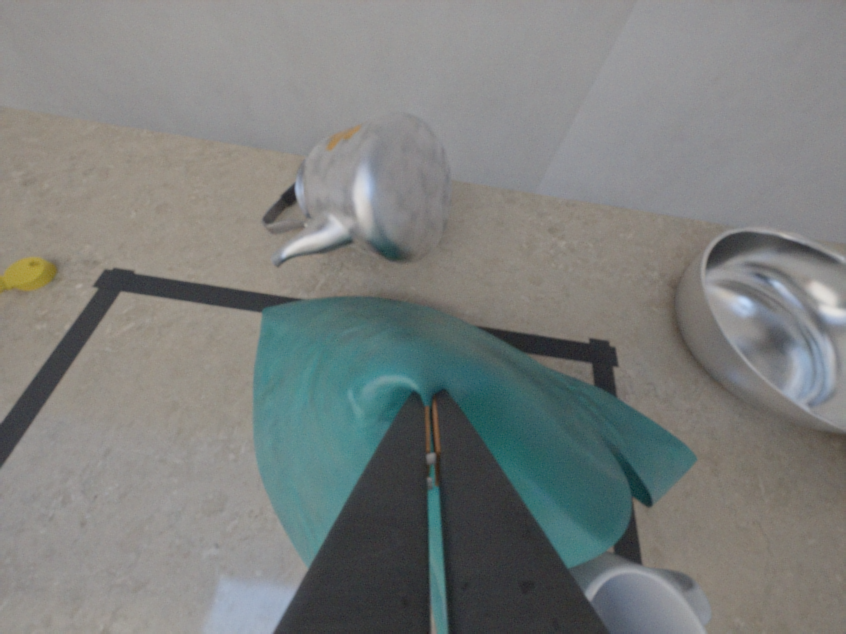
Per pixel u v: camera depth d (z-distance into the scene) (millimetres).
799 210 651
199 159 439
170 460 274
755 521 293
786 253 393
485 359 132
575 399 218
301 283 364
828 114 483
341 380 131
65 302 329
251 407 299
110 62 546
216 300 345
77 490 258
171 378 304
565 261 415
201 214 396
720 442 324
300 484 178
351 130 269
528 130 565
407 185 266
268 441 217
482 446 81
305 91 550
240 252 376
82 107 636
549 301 384
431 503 115
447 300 372
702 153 564
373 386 113
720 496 300
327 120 596
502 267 401
